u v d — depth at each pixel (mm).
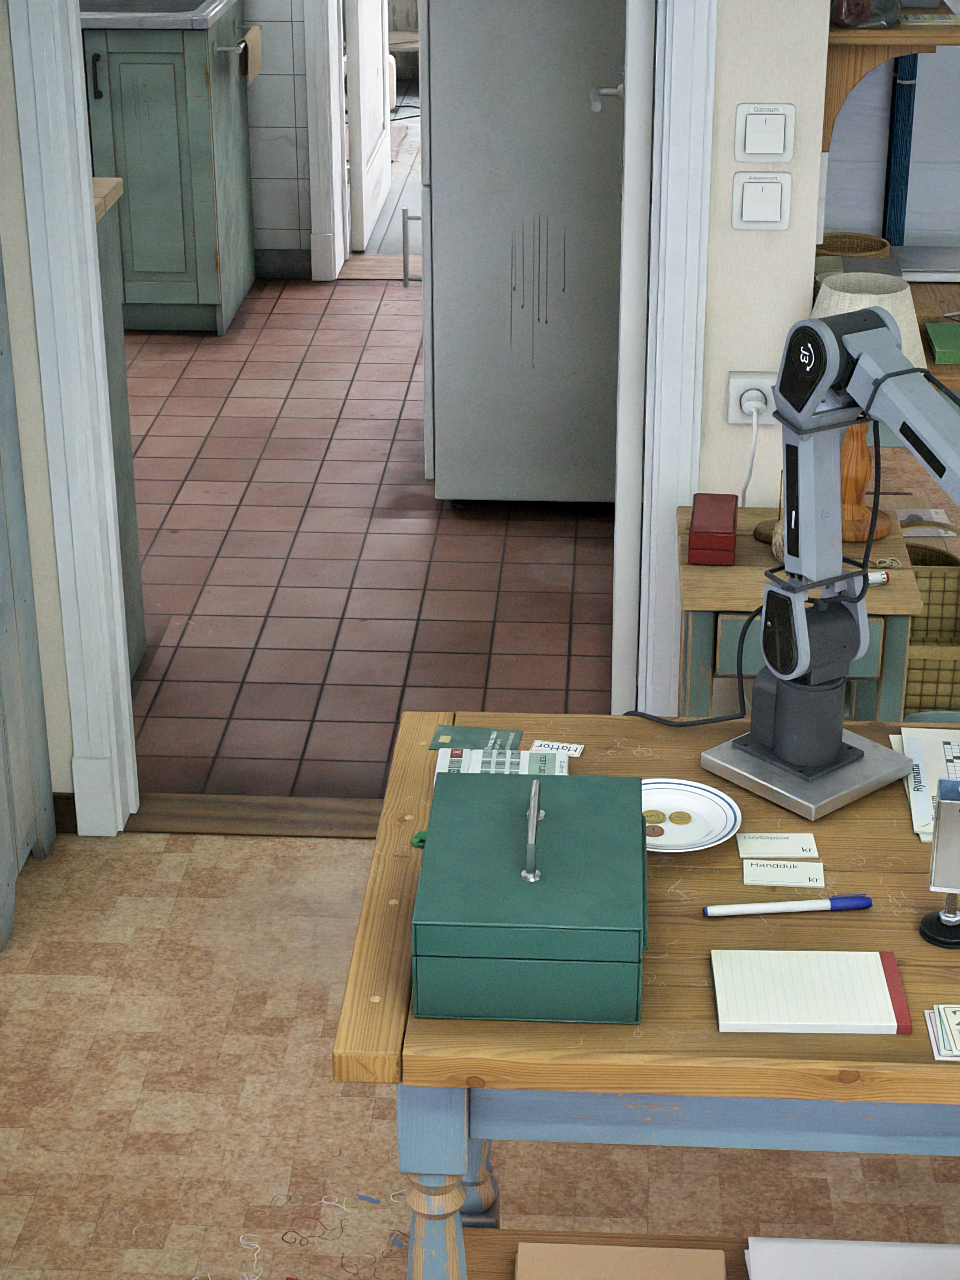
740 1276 2338
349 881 3489
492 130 4571
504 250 4672
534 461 4861
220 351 6016
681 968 1842
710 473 3320
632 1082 1730
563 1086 1736
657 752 2192
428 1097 1802
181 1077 3022
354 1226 2740
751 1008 1773
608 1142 1830
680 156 3119
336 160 6604
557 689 4110
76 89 3193
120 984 3229
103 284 3849
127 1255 2694
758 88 3085
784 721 2104
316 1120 2934
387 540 4778
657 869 1988
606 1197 2789
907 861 1998
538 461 4860
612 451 4840
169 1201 2785
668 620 3410
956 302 3623
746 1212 2761
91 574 3439
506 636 4325
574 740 2217
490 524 4860
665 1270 2318
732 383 3223
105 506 3456
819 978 1811
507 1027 1766
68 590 3453
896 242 3973
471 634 4334
